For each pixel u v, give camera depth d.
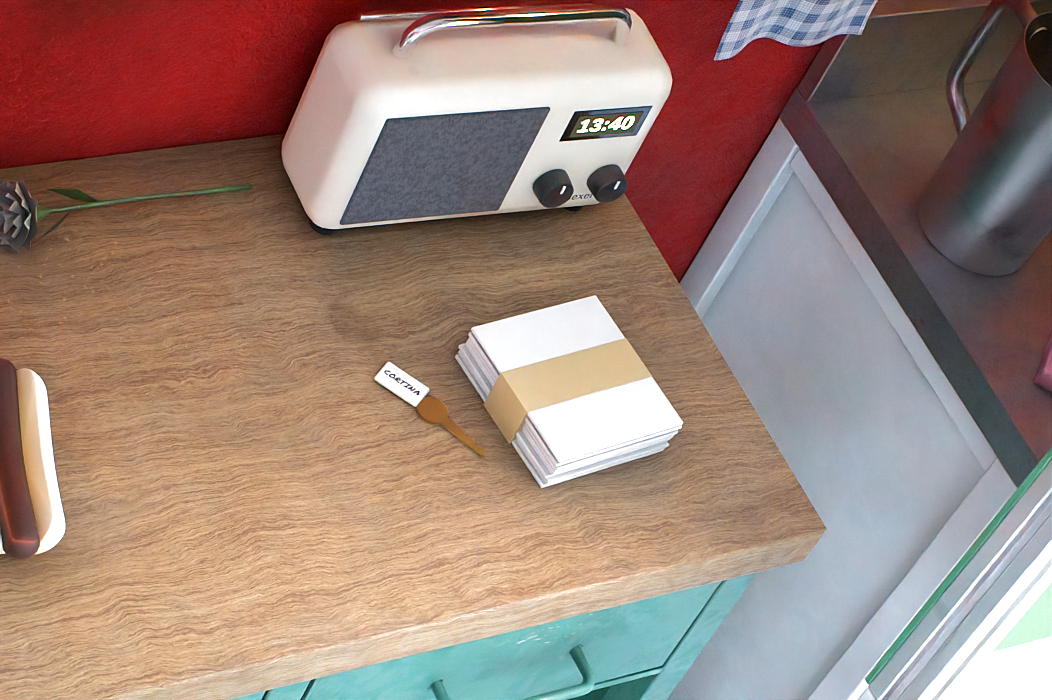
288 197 2.035
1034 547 1.903
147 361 1.897
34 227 1.903
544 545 1.933
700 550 1.983
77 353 1.879
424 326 2.010
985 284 2.298
